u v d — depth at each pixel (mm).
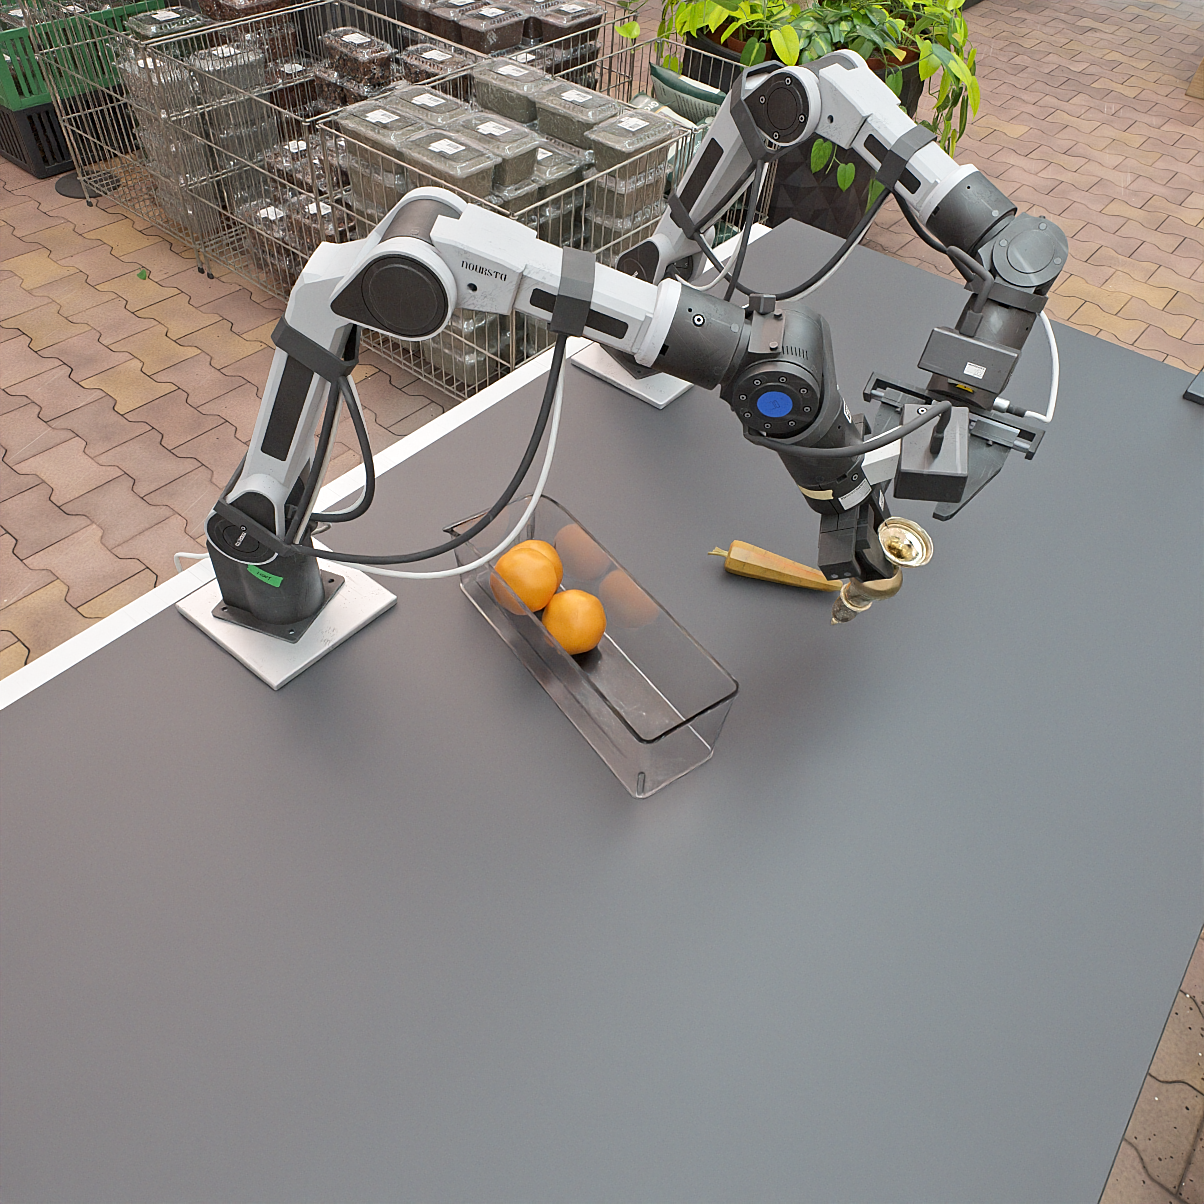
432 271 588
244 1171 598
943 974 709
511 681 869
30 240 2948
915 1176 618
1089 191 3648
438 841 757
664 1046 662
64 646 870
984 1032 682
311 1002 669
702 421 1153
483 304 620
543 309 623
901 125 837
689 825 780
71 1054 638
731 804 795
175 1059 639
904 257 3213
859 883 754
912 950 720
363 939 701
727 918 728
